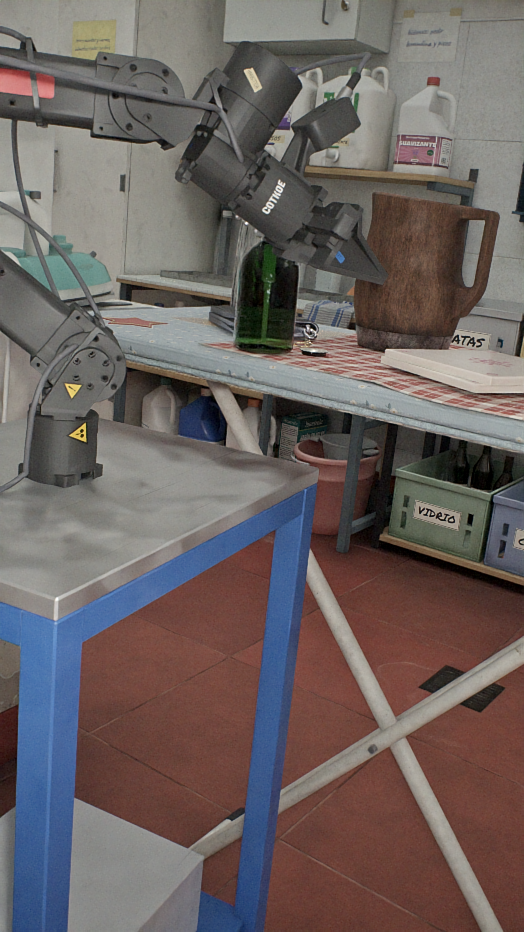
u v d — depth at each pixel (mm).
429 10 3015
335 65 3240
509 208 2963
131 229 3238
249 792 1007
